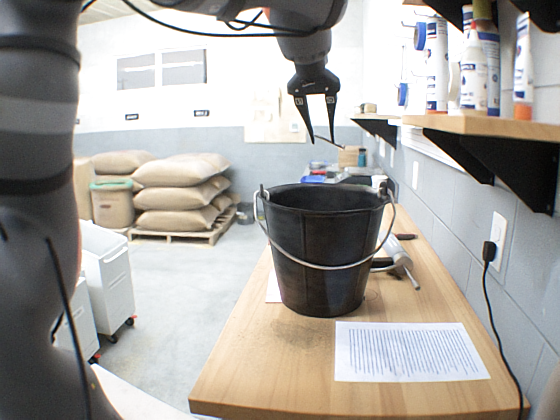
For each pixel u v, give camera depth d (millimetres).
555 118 500
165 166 3840
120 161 4474
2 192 349
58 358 418
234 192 5085
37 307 370
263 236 4282
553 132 420
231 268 3388
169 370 1949
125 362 1985
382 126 2105
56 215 414
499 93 603
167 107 4909
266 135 4818
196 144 4987
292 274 831
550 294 508
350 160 3208
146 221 3994
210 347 2190
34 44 309
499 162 533
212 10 471
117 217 4081
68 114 366
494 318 725
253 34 593
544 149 516
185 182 3831
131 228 4228
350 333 781
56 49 330
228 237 4248
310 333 786
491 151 531
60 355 431
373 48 3250
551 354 479
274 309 890
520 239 634
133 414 639
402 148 1931
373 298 936
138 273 3238
